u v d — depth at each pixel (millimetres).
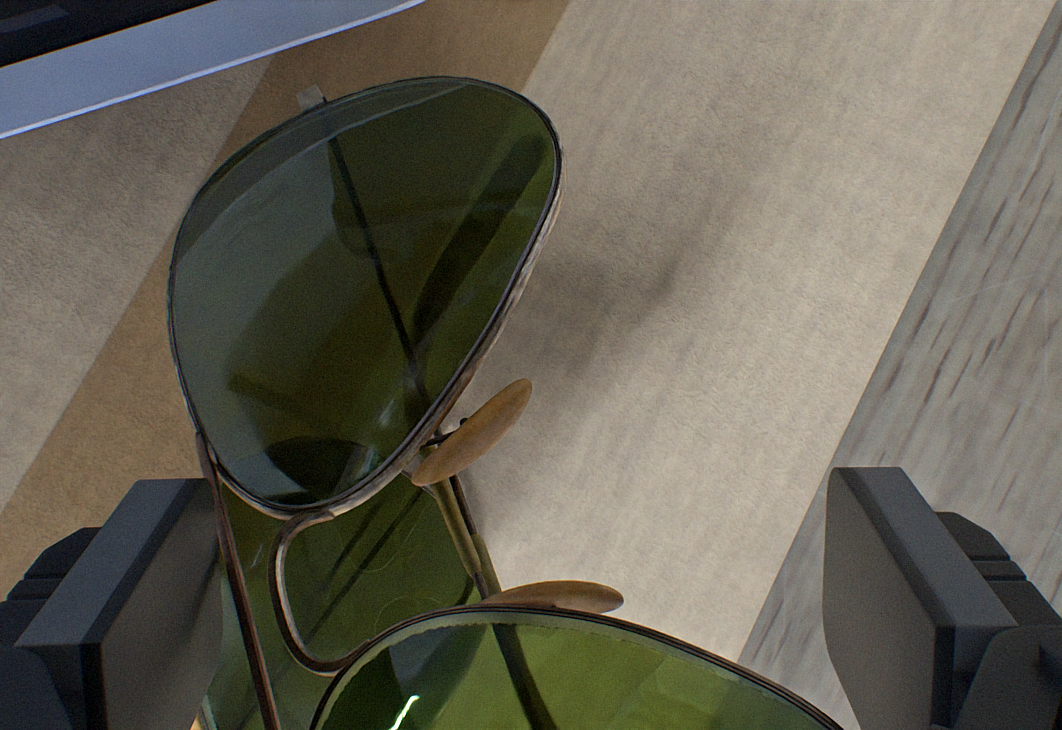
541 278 250
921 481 242
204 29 252
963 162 249
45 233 258
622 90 257
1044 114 255
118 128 262
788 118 253
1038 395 244
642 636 128
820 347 243
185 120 261
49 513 246
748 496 238
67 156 261
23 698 97
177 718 129
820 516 242
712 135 253
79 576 118
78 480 247
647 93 256
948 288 249
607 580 236
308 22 257
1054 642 100
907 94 252
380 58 262
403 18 263
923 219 247
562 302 248
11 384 252
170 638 126
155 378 250
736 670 126
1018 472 241
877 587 125
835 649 143
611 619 130
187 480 138
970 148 249
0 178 261
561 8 261
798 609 238
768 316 245
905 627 116
